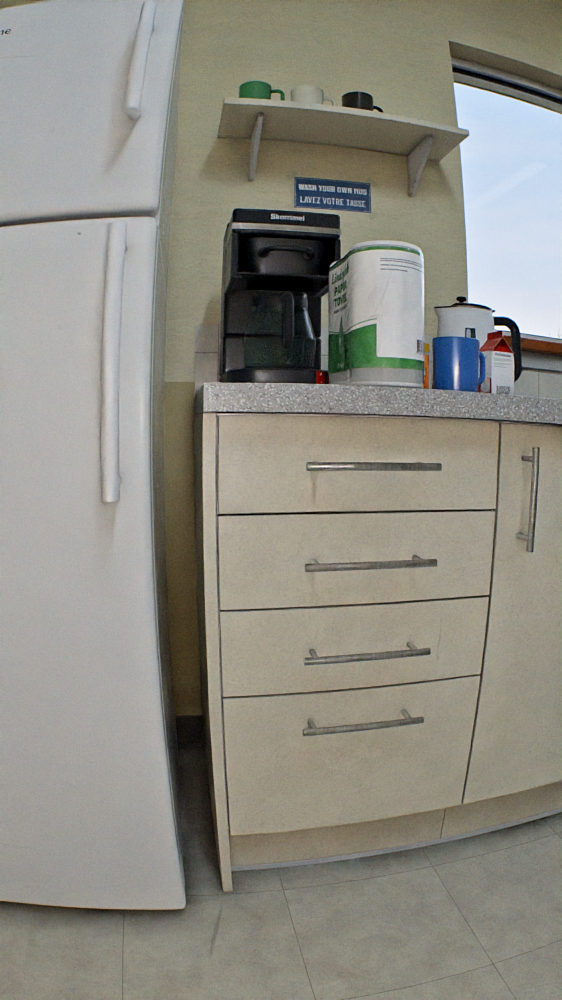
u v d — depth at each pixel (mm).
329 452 887
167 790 834
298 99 1199
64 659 771
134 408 738
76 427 727
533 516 922
